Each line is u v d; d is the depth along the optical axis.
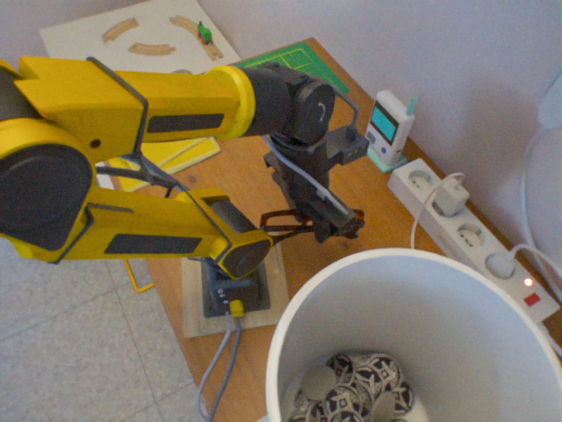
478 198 0.683
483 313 0.340
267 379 0.279
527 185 0.589
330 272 0.321
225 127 0.332
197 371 0.539
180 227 0.377
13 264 1.481
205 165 0.726
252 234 0.460
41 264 1.484
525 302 0.556
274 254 0.621
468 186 0.693
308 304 0.333
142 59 1.372
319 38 0.920
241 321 0.564
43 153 0.206
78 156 0.222
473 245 0.623
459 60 0.607
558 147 0.525
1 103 0.215
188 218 0.402
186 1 1.562
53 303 1.407
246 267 0.480
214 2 1.418
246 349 0.556
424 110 0.714
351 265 0.329
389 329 0.459
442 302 0.370
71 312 1.391
